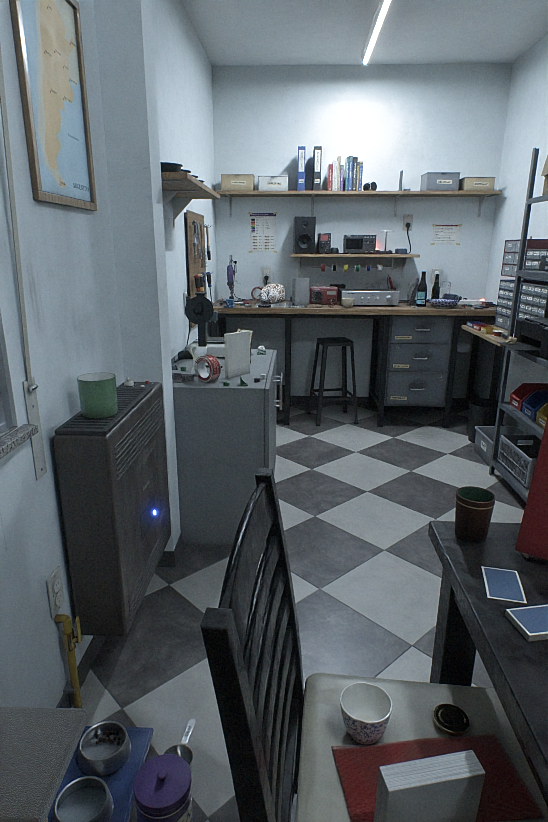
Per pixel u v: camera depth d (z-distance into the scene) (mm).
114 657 1779
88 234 1671
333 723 985
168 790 1186
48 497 1427
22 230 1269
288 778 928
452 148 4042
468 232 4216
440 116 3982
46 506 1417
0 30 1162
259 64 3911
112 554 1496
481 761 909
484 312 3754
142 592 1732
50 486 1438
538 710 674
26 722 912
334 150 4081
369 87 3944
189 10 3028
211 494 2378
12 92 1215
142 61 1724
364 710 993
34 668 1365
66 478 1431
